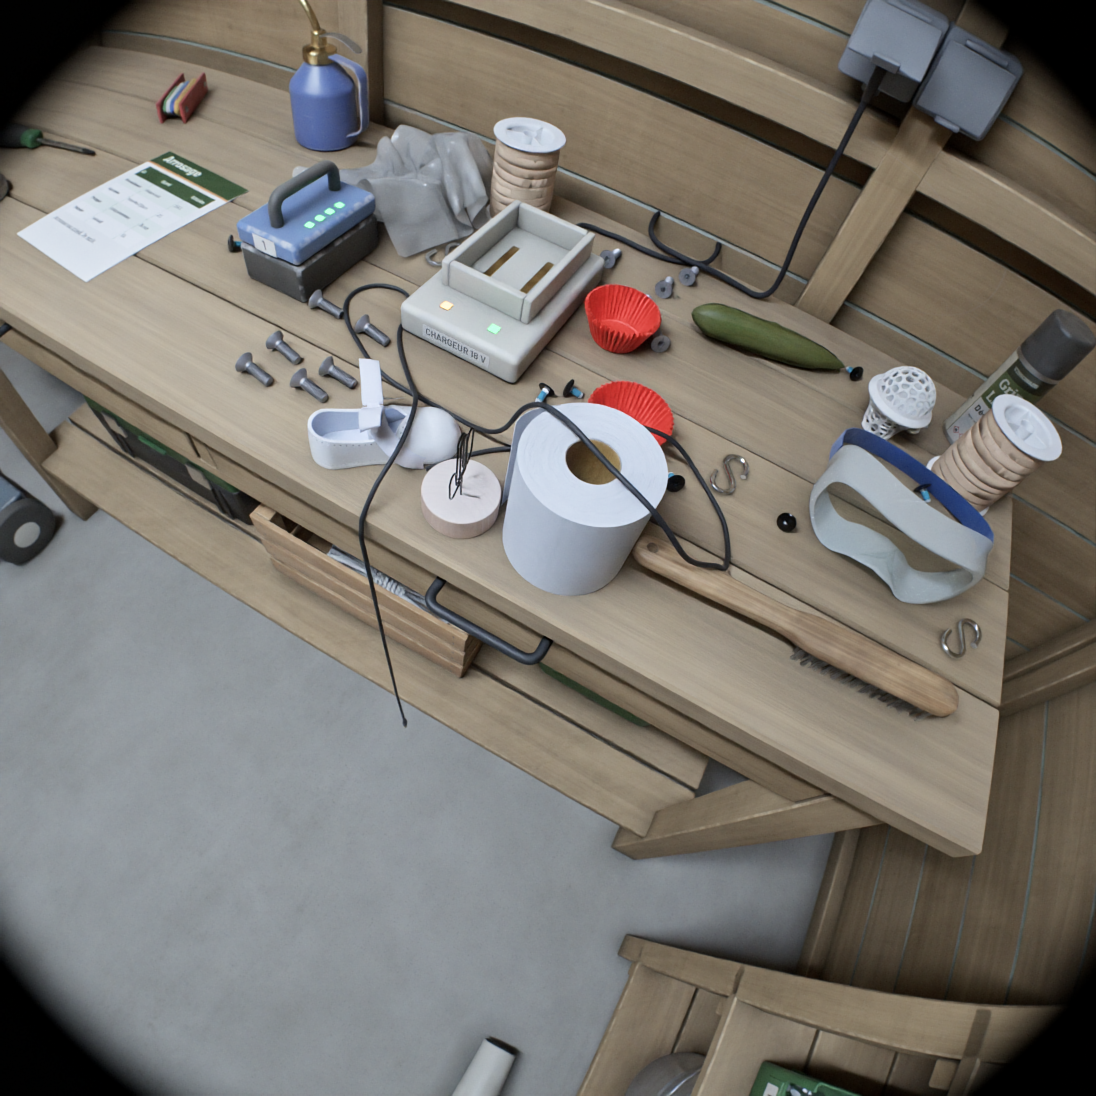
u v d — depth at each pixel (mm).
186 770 1099
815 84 518
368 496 442
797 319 670
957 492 550
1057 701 877
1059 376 503
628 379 571
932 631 486
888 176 538
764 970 610
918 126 492
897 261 623
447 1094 912
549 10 558
